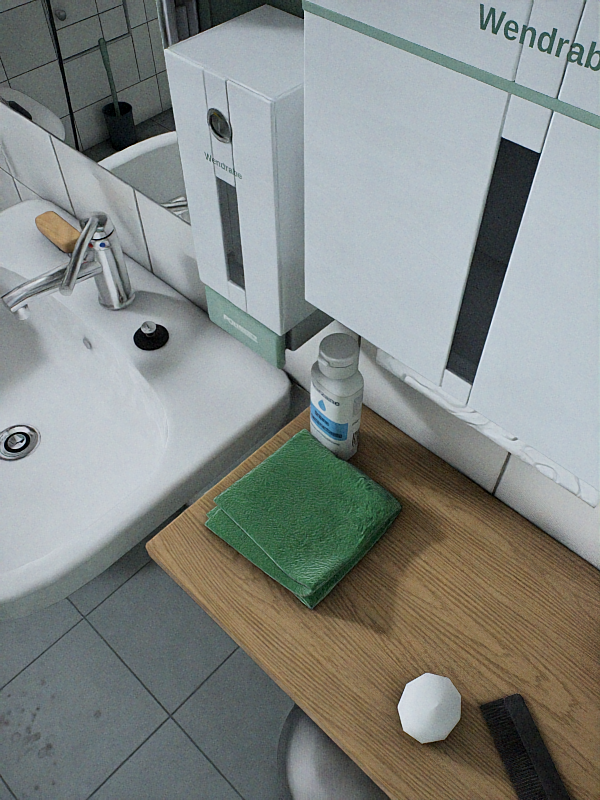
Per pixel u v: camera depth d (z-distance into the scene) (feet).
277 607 2.220
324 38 1.255
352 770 3.230
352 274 1.602
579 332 1.236
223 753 4.515
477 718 2.009
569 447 1.427
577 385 1.313
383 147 1.308
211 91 1.671
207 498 2.471
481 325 1.632
